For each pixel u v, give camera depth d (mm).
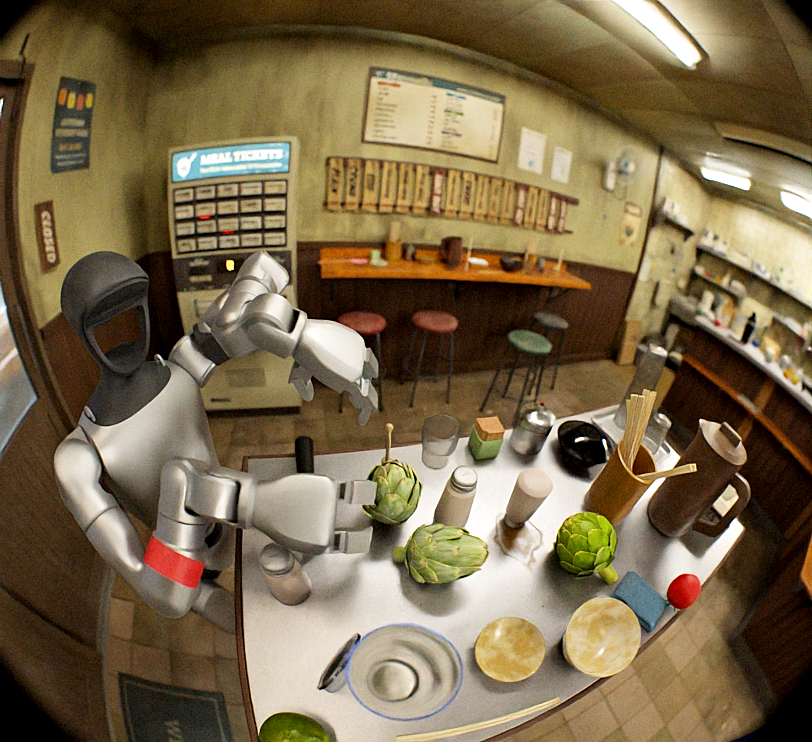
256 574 343
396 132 1598
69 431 780
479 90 1552
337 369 358
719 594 799
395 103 1502
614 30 722
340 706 202
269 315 323
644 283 2795
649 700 456
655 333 3184
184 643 654
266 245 1402
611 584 351
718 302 2709
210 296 1432
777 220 1645
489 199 1971
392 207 1827
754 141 834
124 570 198
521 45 1204
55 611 311
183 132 1230
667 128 1581
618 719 433
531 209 2050
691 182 2317
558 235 2244
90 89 512
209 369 446
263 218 1336
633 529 440
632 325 2946
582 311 2704
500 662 261
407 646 225
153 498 321
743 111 687
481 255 2146
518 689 226
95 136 703
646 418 444
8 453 390
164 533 231
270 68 1204
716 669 407
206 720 390
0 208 302
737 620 591
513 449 628
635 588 323
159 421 340
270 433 1792
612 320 2898
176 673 520
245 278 382
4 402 1275
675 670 538
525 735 488
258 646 251
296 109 1387
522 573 387
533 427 580
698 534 398
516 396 2409
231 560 524
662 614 278
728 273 2443
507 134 1759
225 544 510
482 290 2307
